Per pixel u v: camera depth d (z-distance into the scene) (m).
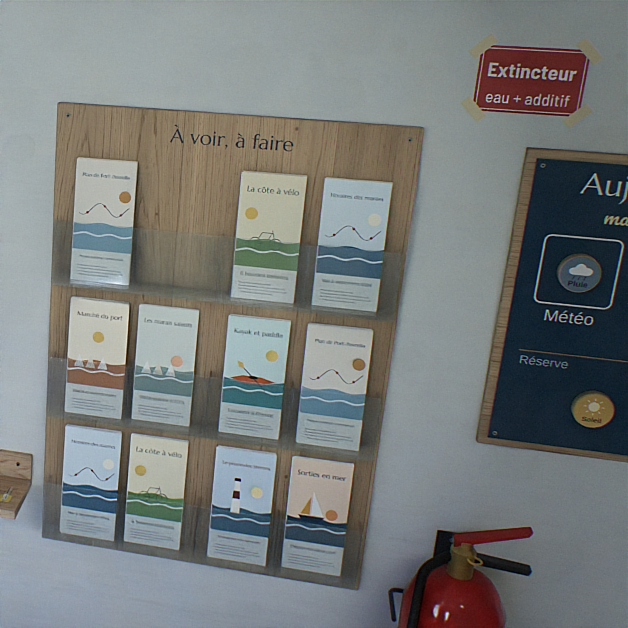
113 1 1.704
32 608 2.084
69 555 2.027
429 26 1.596
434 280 1.703
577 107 1.576
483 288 1.688
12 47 1.767
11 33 1.761
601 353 1.654
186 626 2.007
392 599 1.830
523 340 1.678
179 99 1.722
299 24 1.642
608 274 1.618
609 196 1.585
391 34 1.613
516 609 1.831
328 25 1.632
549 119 1.591
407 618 1.715
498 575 1.821
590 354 1.659
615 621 1.792
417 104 1.632
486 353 1.716
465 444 1.769
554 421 1.703
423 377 1.754
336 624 1.926
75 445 1.922
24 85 1.781
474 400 1.743
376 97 1.645
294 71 1.664
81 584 2.039
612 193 1.583
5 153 1.825
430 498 1.812
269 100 1.687
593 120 1.577
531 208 1.618
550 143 1.601
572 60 1.559
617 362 1.652
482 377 1.729
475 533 1.706
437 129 1.636
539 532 1.781
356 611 1.909
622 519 1.739
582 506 1.749
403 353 1.751
